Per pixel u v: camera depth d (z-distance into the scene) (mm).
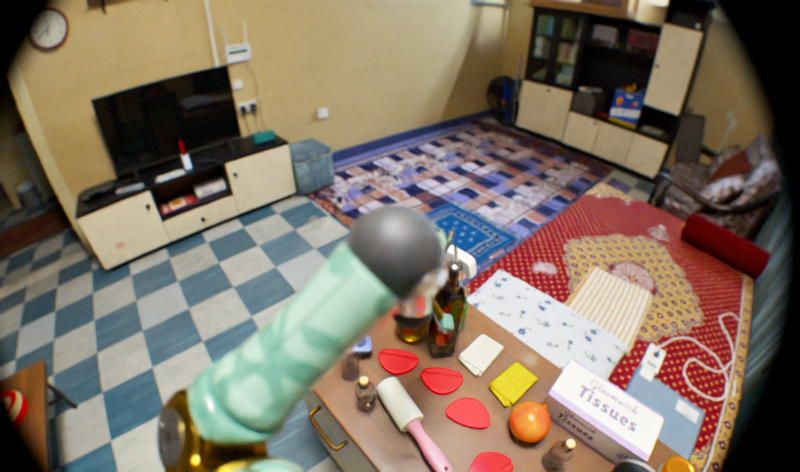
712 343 1065
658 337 1126
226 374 223
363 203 2757
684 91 2493
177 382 1450
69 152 1848
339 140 3357
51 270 2081
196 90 2102
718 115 2591
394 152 3625
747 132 2405
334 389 689
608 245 1610
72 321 1704
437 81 3817
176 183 2414
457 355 755
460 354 731
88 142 1913
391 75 3364
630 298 1294
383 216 224
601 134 3367
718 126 2632
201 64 2195
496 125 4473
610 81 3379
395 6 2966
